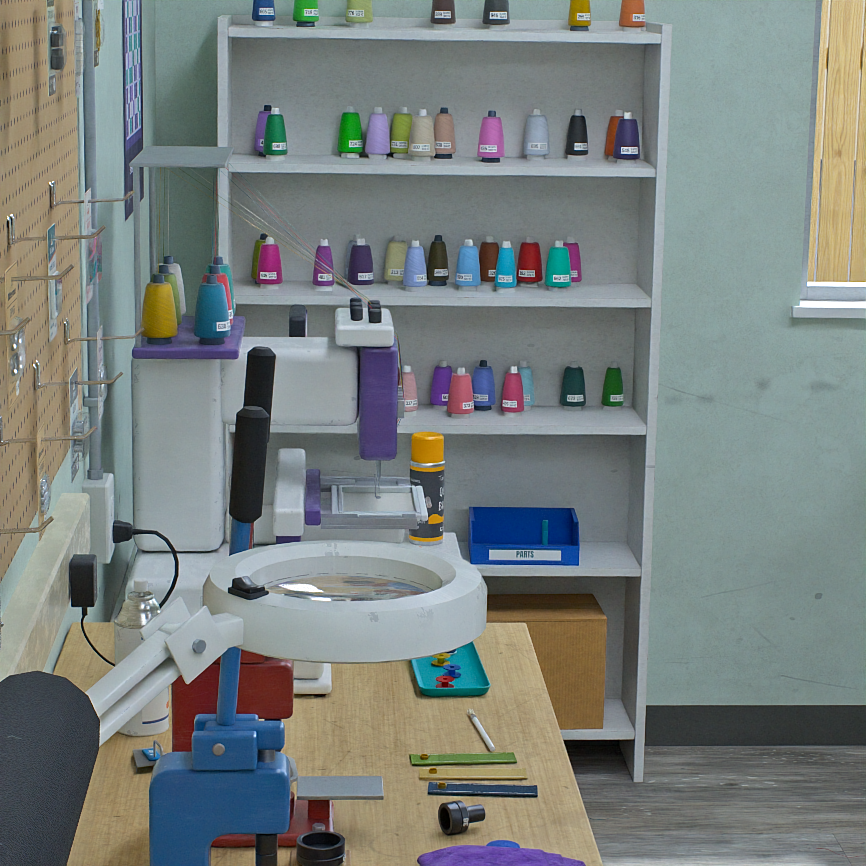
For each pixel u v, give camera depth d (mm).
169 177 4837
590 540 5050
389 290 4765
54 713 547
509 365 4954
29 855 469
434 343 4934
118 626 2665
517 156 4856
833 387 5017
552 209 4885
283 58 4784
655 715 5157
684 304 4958
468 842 2374
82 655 2993
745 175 4904
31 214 2479
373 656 1231
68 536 2827
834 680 5165
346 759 2617
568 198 4881
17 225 2363
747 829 4677
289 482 3670
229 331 3532
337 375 3604
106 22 3665
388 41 4788
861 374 5014
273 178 4838
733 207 4917
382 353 3590
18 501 2383
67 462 3121
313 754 2631
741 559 5091
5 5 2263
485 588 1304
